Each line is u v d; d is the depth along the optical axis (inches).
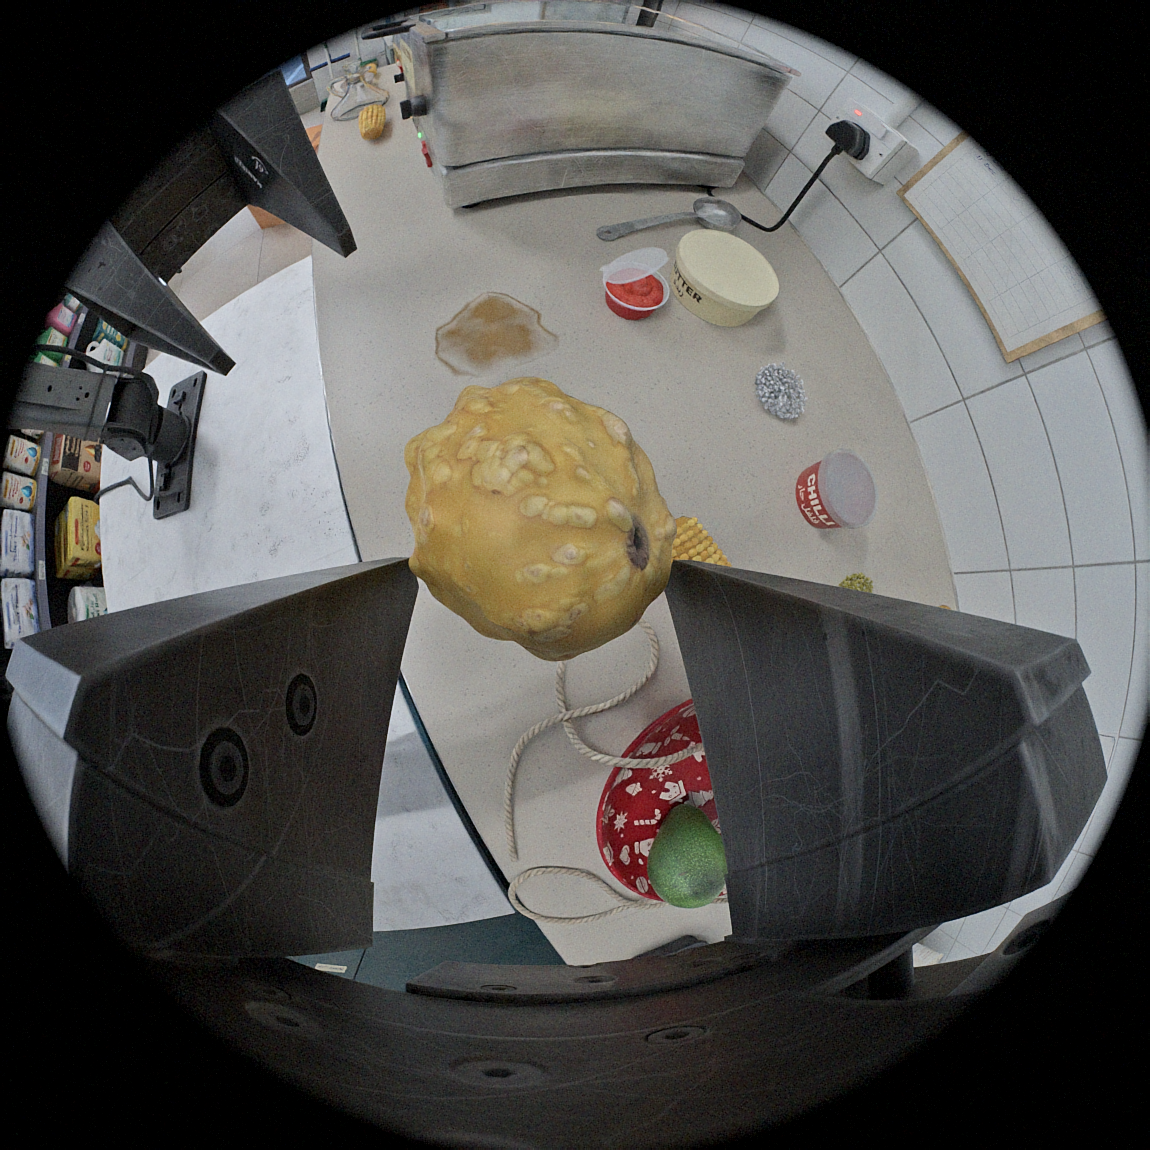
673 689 13.12
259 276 43.79
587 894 12.52
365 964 21.90
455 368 12.61
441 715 12.23
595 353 13.22
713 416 13.64
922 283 10.04
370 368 12.28
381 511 12.23
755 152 12.93
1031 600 10.08
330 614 2.18
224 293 42.75
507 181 11.40
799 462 14.02
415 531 3.53
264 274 43.93
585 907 12.49
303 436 14.08
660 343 13.53
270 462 13.86
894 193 7.92
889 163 6.40
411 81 7.17
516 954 23.08
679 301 13.72
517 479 2.72
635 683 12.80
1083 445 5.40
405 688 14.77
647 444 13.30
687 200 14.16
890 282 11.70
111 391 6.89
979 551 12.95
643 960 1.98
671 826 11.07
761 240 14.53
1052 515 8.10
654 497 3.51
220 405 13.49
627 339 13.38
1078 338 3.47
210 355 2.72
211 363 2.80
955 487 13.47
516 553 2.79
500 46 4.05
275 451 13.90
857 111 4.94
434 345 12.57
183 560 13.10
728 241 12.11
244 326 13.65
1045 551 8.87
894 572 14.50
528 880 12.30
